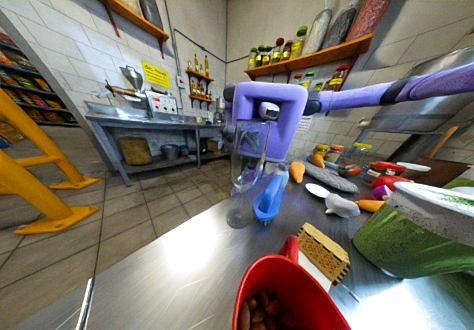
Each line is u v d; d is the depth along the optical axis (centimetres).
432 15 94.8
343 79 123.4
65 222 100.1
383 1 93.8
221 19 199.0
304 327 10.6
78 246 88.8
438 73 40.2
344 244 23.0
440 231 15.0
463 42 90.9
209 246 18.9
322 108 58.9
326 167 66.5
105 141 119.8
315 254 17.2
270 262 10.5
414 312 16.7
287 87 51.4
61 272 77.5
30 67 293.1
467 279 22.2
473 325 17.4
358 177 58.2
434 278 21.0
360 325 14.5
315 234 18.9
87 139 279.1
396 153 96.4
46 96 321.5
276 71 161.1
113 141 158.2
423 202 15.5
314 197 36.3
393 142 113.7
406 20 99.9
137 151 152.6
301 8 135.9
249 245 19.9
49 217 99.0
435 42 95.2
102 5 128.1
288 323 11.2
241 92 55.9
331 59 122.4
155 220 110.5
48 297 69.9
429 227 15.4
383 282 18.7
